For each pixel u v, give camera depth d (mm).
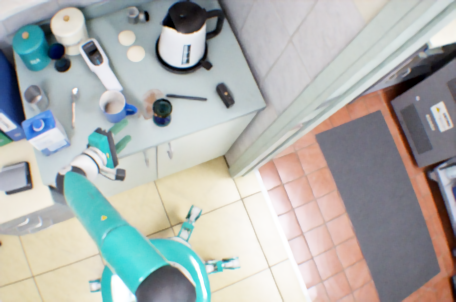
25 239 1814
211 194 2066
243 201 2091
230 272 1985
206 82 1241
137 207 1976
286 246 2074
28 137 906
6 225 1320
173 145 1338
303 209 2144
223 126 1363
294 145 2226
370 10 659
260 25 1133
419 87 2052
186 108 1207
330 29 807
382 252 2172
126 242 617
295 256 2071
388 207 2247
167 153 1426
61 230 1868
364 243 2163
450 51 2201
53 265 1814
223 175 2104
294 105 1088
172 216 1999
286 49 1036
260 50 1200
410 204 2286
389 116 2415
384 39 638
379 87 2259
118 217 674
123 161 1266
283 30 1011
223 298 1945
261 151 1493
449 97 1839
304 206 2150
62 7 1102
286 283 2025
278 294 2003
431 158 2146
